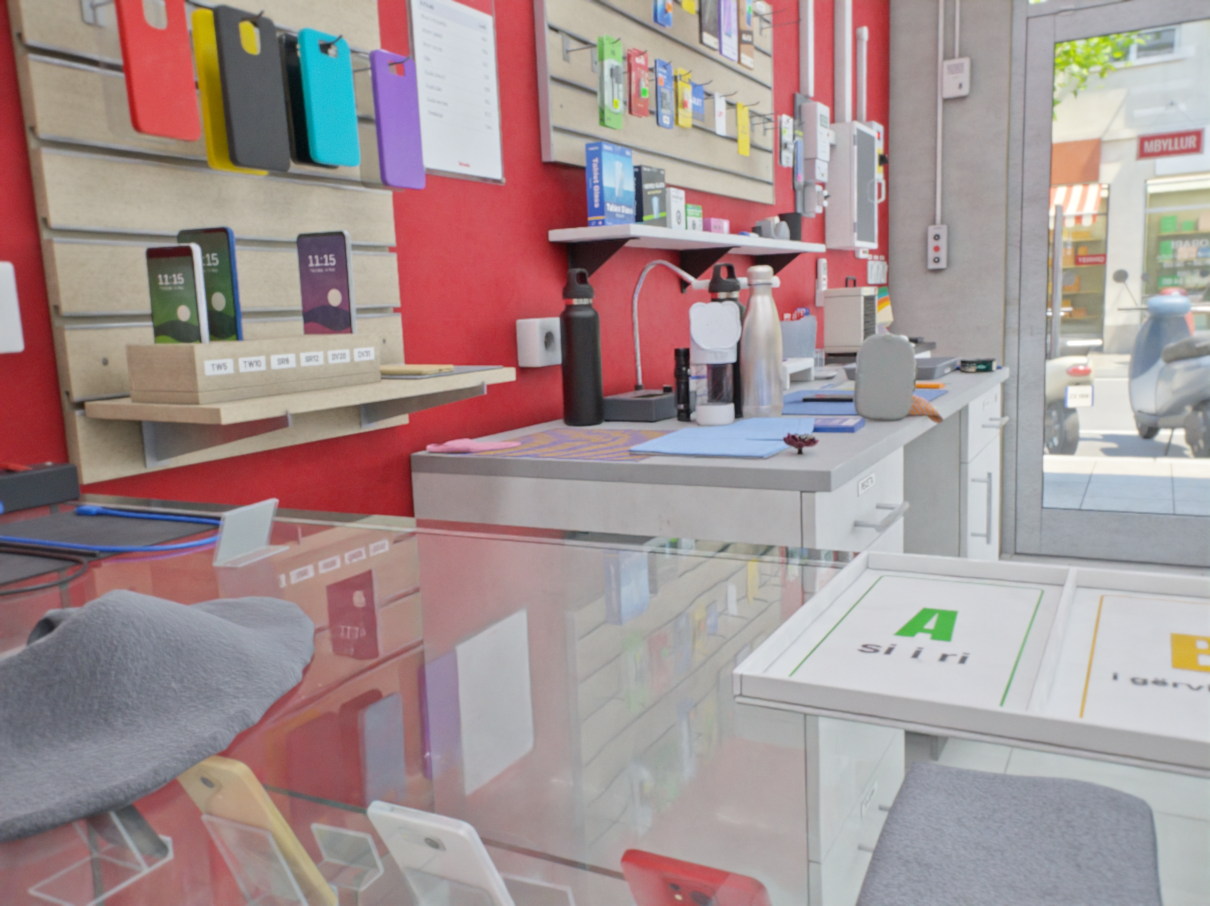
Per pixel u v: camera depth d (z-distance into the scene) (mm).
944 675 419
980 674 419
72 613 409
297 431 1313
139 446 1111
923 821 298
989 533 2343
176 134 1031
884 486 1579
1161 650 439
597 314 1780
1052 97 3987
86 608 407
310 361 1114
